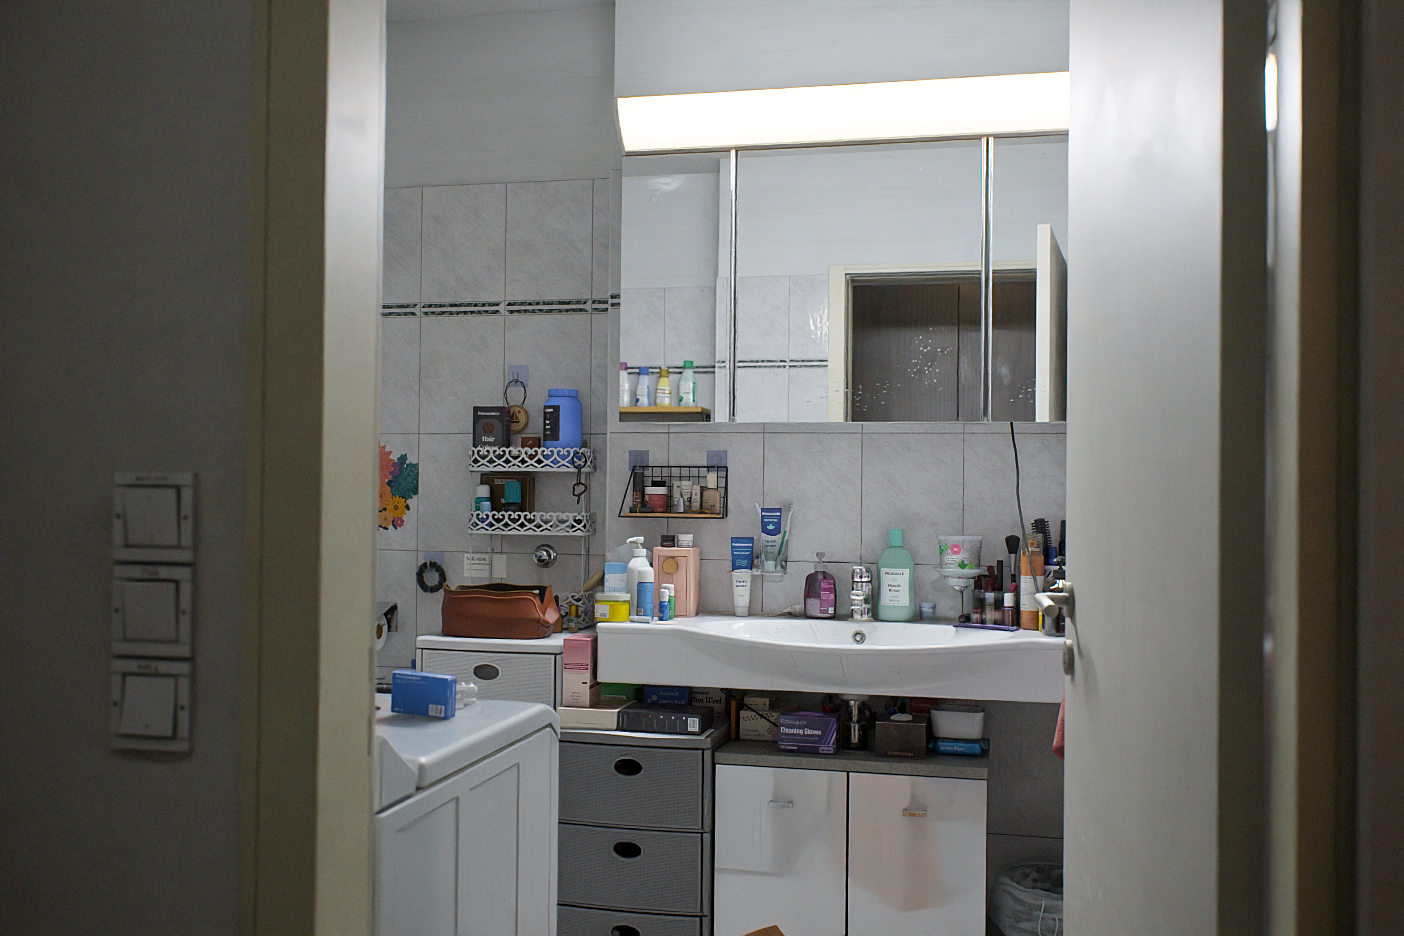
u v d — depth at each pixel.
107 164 1.237
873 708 3.247
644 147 3.234
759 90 3.100
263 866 1.178
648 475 3.394
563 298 3.548
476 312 3.604
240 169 1.205
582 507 3.431
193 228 1.215
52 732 1.241
